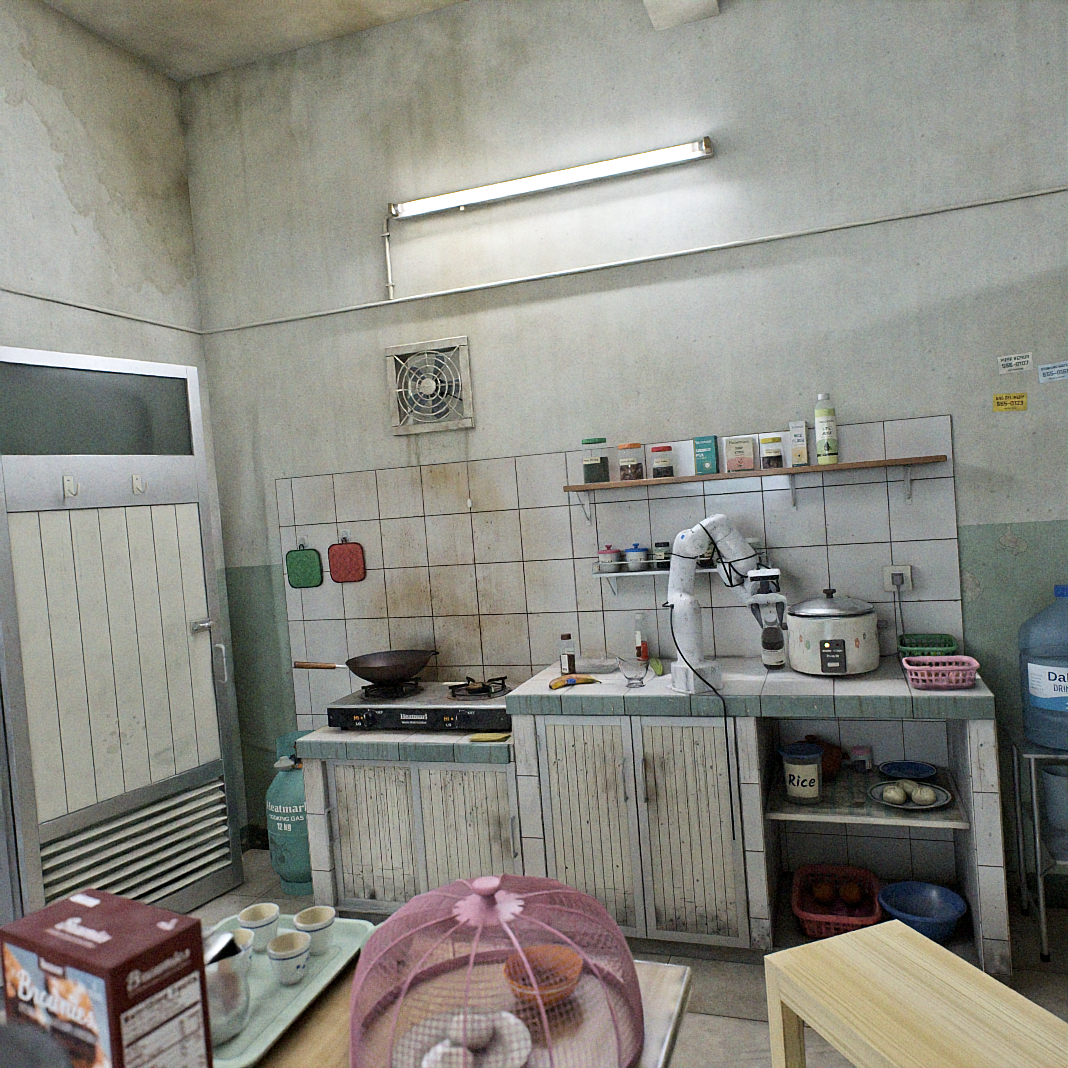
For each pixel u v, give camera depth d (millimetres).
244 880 3496
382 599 3525
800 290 2938
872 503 2898
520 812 2784
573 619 3265
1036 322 2719
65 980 843
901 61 2797
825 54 2868
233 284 3671
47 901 2820
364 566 3526
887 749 2932
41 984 867
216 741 3376
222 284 3689
